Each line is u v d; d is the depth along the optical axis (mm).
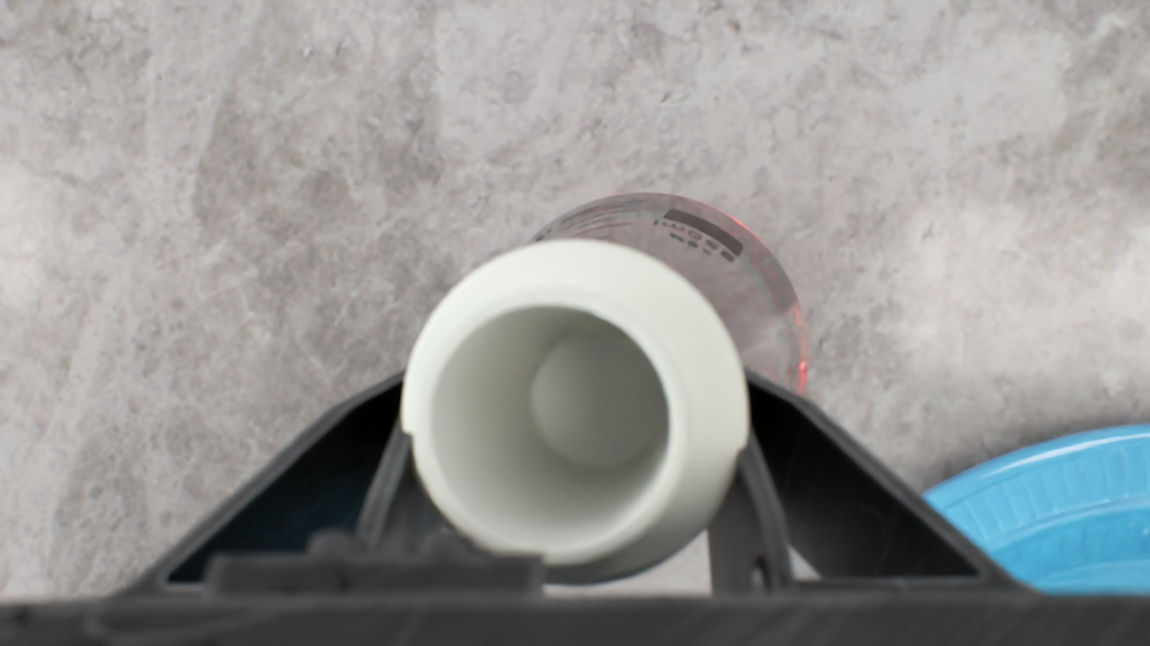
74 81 282
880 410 257
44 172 284
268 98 275
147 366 281
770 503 96
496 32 268
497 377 120
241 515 107
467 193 269
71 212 283
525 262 109
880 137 256
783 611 62
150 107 280
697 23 261
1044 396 252
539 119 267
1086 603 62
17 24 284
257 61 276
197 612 62
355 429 120
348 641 60
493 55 268
